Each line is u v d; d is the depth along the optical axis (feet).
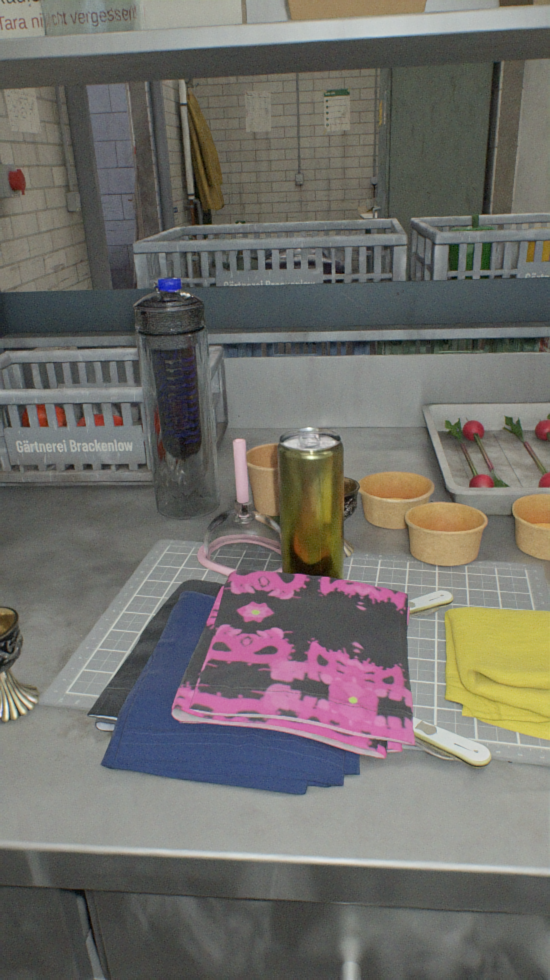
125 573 2.170
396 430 3.218
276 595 1.840
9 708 1.595
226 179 20.378
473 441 3.021
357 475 2.775
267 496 2.424
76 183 11.002
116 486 2.772
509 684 1.535
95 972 1.637
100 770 1.459
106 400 2.591
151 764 1.440
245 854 1.270
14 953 1.491
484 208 12.546
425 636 1.805
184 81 17.108
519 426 3.017
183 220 18.352
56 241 10.242
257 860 1.265
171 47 2.080
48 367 3.202
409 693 1.565
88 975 1.562
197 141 17.721
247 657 1.610
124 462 2.716
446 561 2.089
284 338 3.350
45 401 2.609
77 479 2.732
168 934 1.420
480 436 2.994
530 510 2.289
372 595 1.847
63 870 1.318
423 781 1.400
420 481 2.456
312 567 1.922
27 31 2.699
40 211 9.713
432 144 11.862
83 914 1.650
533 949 1.344
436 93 11.553
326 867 1.254
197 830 1.318
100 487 2.770
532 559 2.148
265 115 19.601
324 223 4.230
